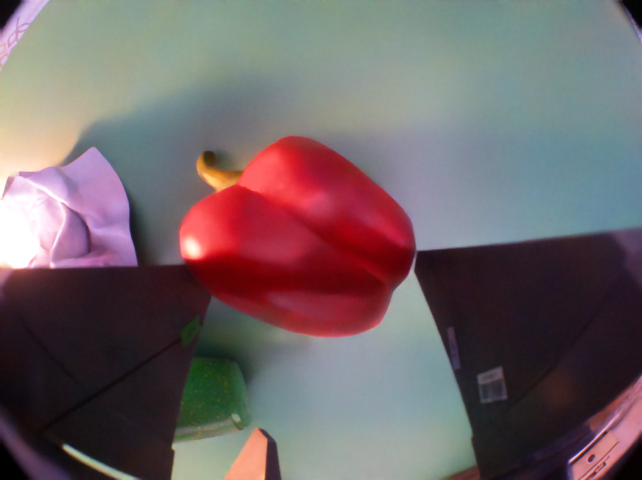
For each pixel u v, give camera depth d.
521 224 0.158
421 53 0.127
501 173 0.148
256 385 0.186
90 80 0.118
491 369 0.054
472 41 0.124
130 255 0.145
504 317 0.051
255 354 0.177
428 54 0.127
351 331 0.099
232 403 0.135
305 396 0.190
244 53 0.125
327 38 0.124
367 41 0.125
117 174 0.139
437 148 0.143
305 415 0.197
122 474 0.272
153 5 0.108
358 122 0.138
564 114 0.135
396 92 0.134
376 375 0.186
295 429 0.203
